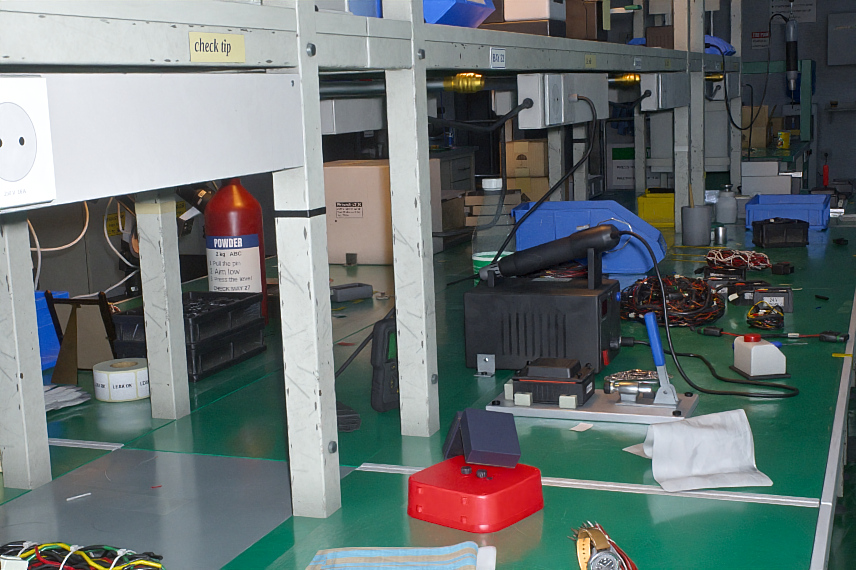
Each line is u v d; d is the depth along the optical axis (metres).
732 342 1.981
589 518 1.202
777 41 11.240
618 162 9.557
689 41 3.384
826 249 2.999
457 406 1.648
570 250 1.814
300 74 1.161
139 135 0.911
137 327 1.863
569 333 1.777
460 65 1.596
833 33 10.917
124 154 0.894
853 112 11.108
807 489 1.262
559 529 1.176
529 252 1.842
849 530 3.284
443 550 1.106
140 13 0.912
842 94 11.116
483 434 1.241
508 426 1.260
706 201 4.318
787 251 2.991
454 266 2.961
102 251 5.267
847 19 10.856
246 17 1.062
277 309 2.353
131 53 0.904
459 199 3.456
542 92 1.964
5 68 1.282
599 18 2.490
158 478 1.388
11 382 1.347
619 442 1.453
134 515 1.267
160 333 1.625
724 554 1.098
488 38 1.702
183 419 1.641
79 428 1.613
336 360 1.969
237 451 1.482
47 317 1.978
